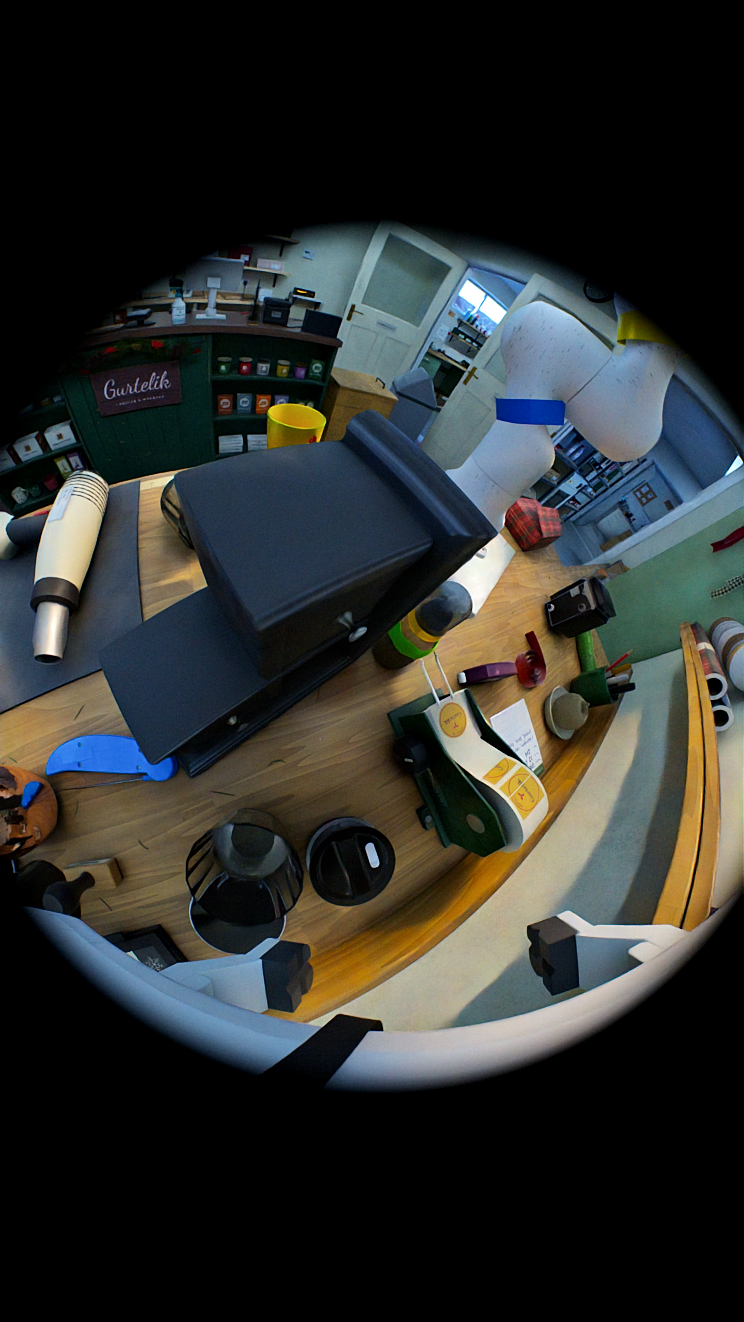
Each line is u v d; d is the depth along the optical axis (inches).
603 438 7.51
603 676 16.33
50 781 5.13
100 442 27.00
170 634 5.53
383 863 8.42
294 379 37.94
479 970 5.04
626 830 7.47
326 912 8.08
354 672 12.19
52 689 6.09
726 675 9.38
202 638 5.87
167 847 6.70
